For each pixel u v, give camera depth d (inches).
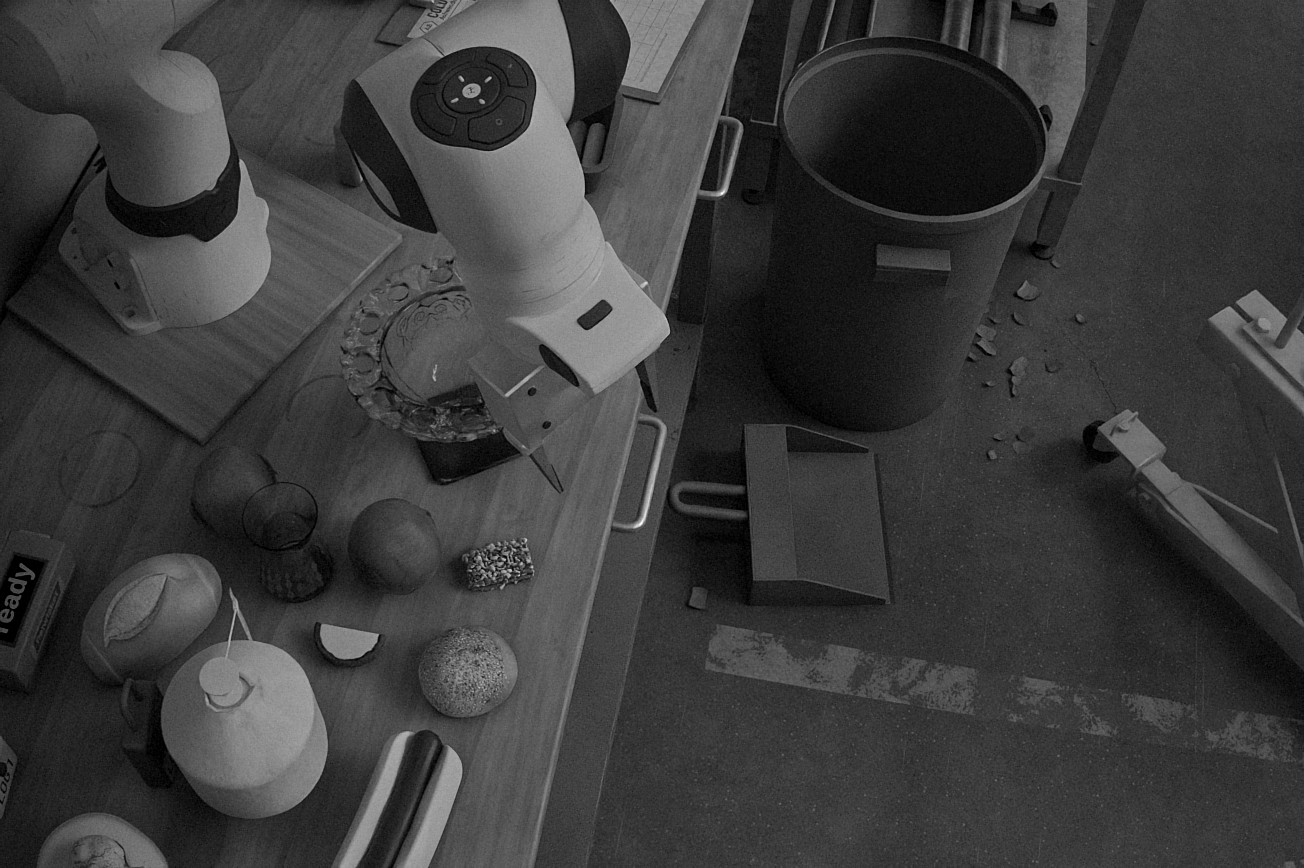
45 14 35.71
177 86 41.86
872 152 92.17
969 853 80.52
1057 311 102.94
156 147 42.28
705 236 79.90
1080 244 106.87
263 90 55.84
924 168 92.91
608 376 33.75
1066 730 85.63
